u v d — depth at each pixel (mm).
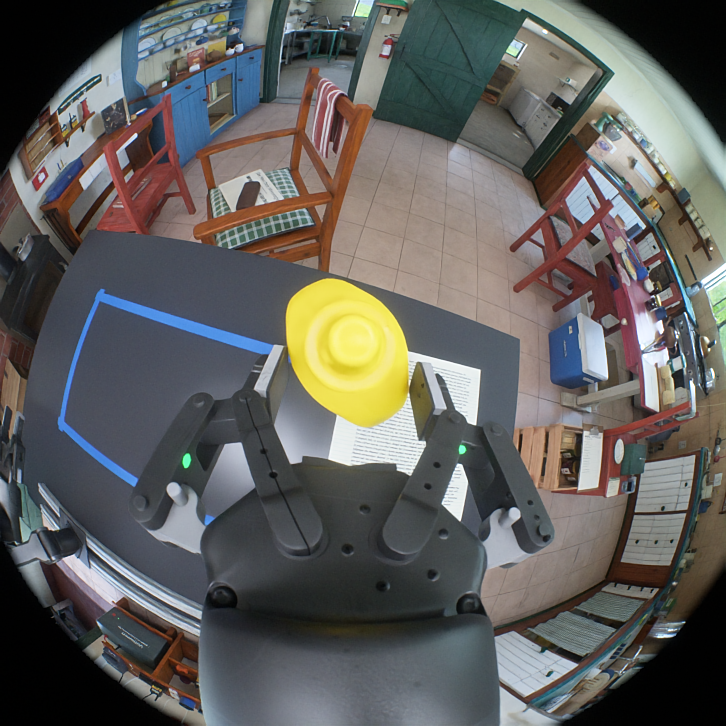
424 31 969
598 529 1343
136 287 492
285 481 69
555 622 839
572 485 1083
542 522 68
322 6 1778
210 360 495
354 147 588
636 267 1128
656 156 946
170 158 909
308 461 84
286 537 53
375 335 96
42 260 472
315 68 570
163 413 441
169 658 330
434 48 1157
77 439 349
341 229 1553
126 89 459
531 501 75
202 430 85
